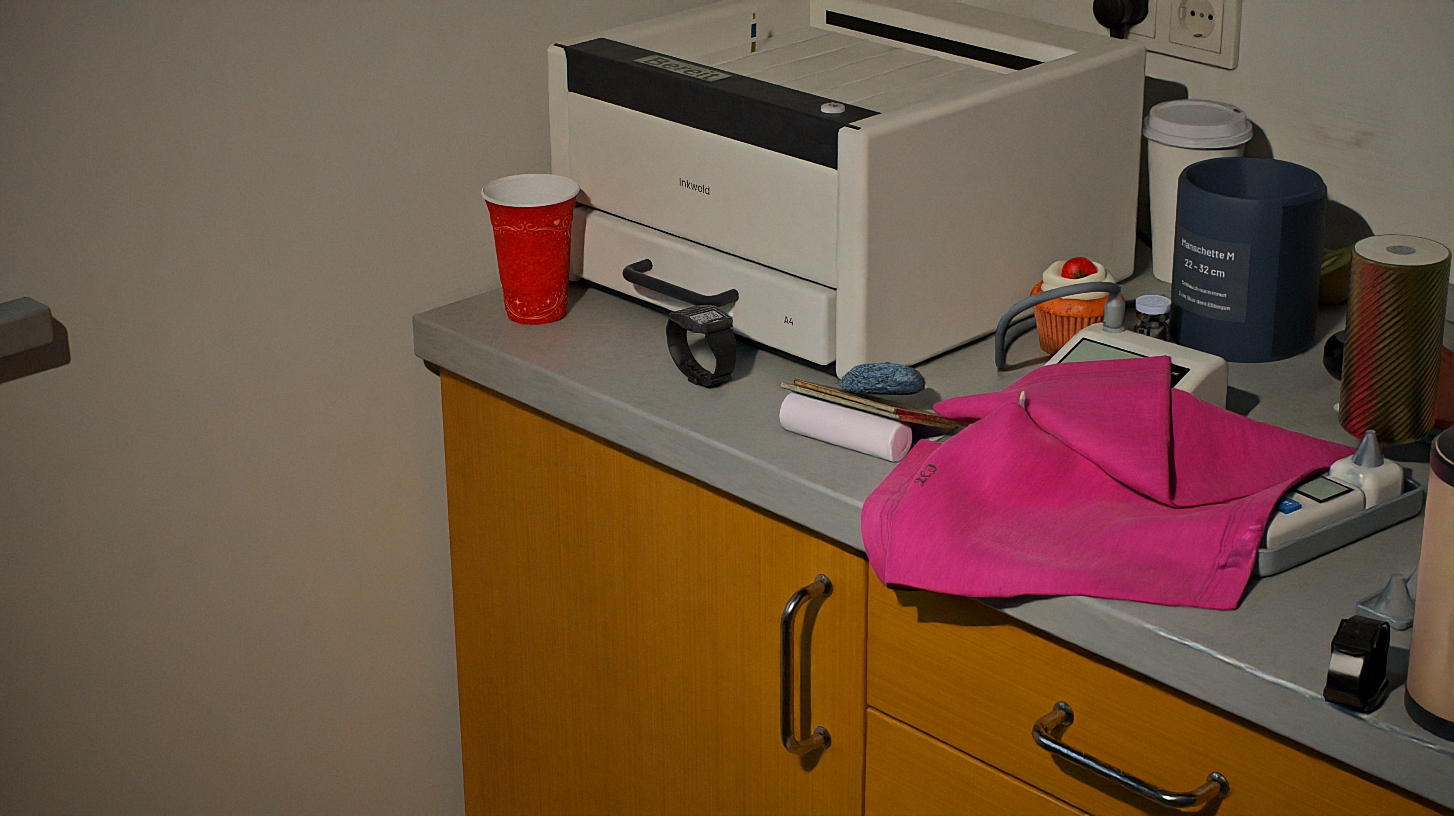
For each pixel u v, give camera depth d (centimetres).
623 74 206.6
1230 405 194.9
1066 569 167.9
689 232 206.0
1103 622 165.4
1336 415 193.1
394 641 225.6
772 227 198.9
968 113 197.1
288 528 213.7
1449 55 206.7
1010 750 178.9
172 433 202.8
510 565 217.8
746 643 197.2
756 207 199.5
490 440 214.8
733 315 204.1
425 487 223.1
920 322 200.0
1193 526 170.3
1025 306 189.1
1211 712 164.1
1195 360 185.8
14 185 186.9
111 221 193.5
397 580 223.8
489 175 218.2
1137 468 176.4
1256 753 162.3
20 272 189.3
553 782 222.4
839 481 182.8
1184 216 201.8
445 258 217.4
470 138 215.6
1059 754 169.2
